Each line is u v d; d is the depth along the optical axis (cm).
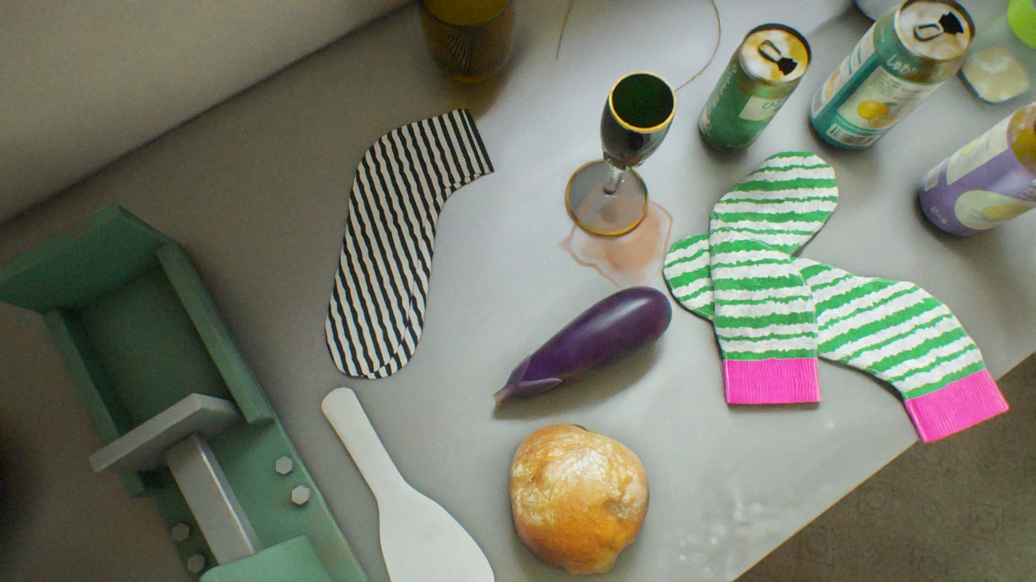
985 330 49.0
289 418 47.3
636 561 44.7
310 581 40.0
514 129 53.5
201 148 53.1
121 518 45.5
